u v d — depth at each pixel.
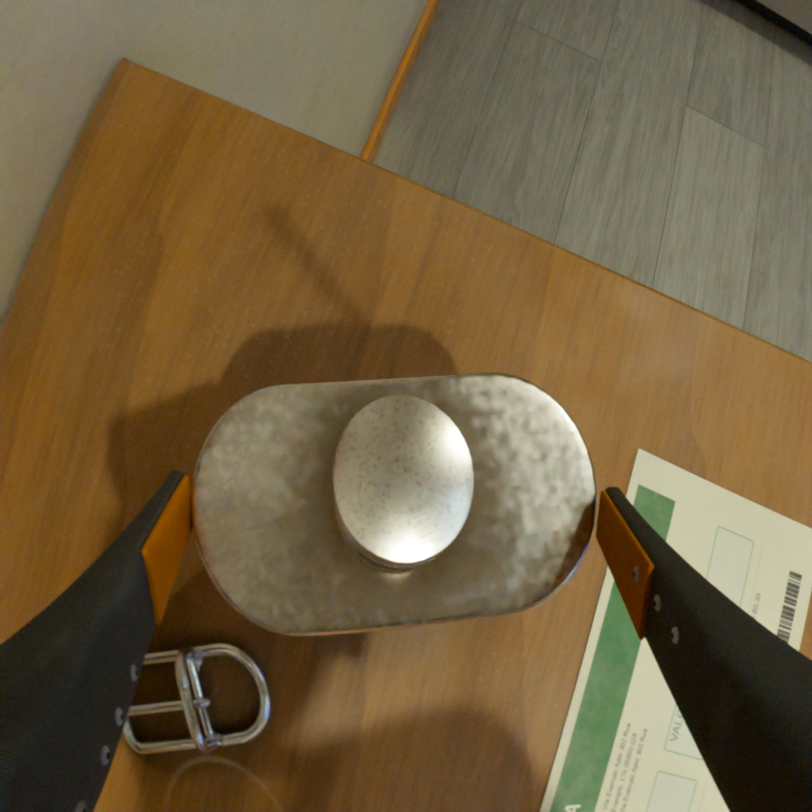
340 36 0.710
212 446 0.134
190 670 0.205
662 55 1.442
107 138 0.256
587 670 0.262
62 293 0.231
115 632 0.081
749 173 1.421
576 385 0.297
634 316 0.316
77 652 0.068
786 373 0.334
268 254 0.270
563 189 1.265
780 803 0.077
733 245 1.353
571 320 0.306
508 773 0.240
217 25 0.385
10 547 0.193
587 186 1.284
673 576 0.120
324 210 0.283
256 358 0.256
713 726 0.097
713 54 1.492
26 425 0.209
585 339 0.305
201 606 0.221
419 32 1.185
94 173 0.249
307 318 0.268
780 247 1.391
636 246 1.280
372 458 0.117
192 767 0.198
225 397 0.247
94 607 0.078
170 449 0.233
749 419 0.320
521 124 1.278
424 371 0.278
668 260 1.293
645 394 0.307
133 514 0.220
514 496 0.153
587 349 0.304
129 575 0.092
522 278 0.304
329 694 0.228
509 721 0.247
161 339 0.244
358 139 1.019
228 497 0.132
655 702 0.266
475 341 0.289
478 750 0.240
